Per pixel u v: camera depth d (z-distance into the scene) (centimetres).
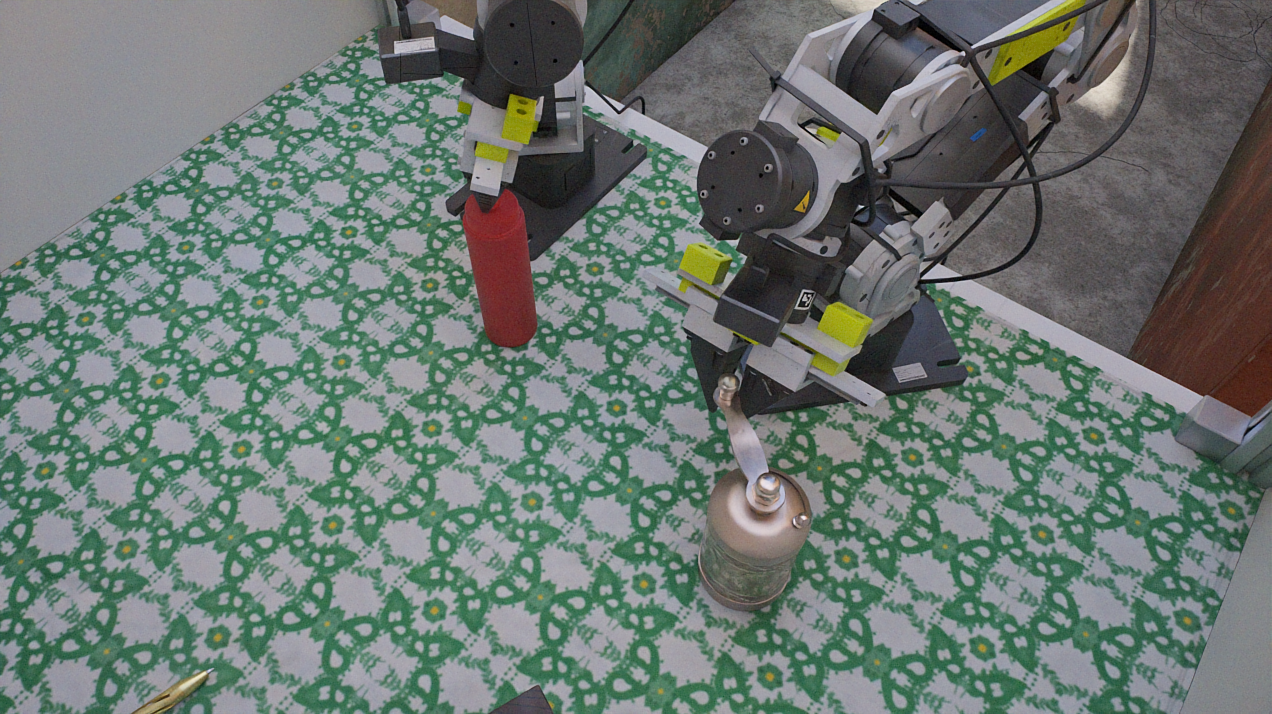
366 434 82.2
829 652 70.7
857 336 62.8
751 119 229.6
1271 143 168.7
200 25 97.6
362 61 113.9
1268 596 65.4
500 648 70.9
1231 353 103.5
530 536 76.4
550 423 82.9
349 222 97.7
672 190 100.5
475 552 75.6
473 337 88.6
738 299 56.8
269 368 86.5
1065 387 85.1
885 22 55.5
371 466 80.3
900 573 74.5
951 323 89.6
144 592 73.6
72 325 89.6
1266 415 76.6
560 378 85.8
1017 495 78.6
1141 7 257.5
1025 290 196.8
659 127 107.1
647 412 83.6
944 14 58.5
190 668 70.0
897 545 75.9
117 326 89.5
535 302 91.2
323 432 82.4
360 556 75.4
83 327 89.4
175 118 101.0
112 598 73.3
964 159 70.3
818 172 56.0
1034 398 84.4
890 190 75.4
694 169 102.4
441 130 106.3
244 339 88.5
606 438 82.0
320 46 112.4
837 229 60.8
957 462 80.5
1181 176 217.4
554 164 92.2
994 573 74.5
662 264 94.1
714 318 58.0
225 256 94.9
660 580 74.1
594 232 96.8
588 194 98.7
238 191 100.5
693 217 98.1
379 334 88.9
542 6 53.6
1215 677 65.8
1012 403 84.1
